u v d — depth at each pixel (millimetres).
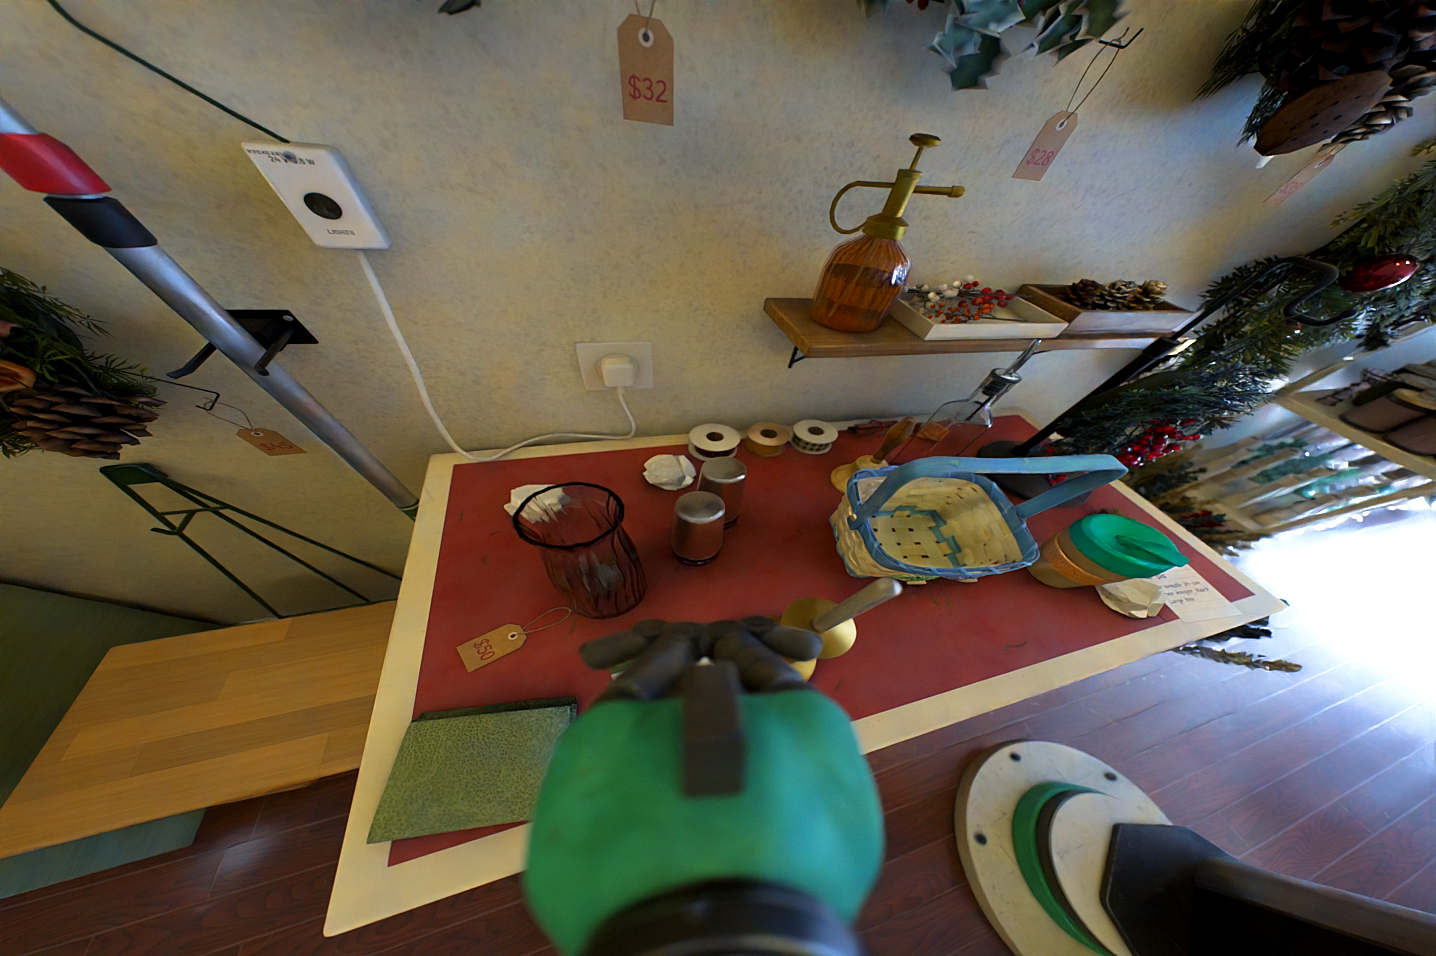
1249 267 569
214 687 529
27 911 634
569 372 487
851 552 434
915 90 321
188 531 577
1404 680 1234
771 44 278
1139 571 399
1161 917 684
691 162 328
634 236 368
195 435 442
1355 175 506
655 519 497
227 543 622
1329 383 1181
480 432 540
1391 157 494
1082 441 535
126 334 341
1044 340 467
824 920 75
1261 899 645
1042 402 853
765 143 328
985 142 368
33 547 533
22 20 206
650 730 112
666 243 380
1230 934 640
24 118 218
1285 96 345
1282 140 354
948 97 330
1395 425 859
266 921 655
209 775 470
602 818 95
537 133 290
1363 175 509
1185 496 1329
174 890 666
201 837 711
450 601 396
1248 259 601
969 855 791
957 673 406
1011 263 500
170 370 375
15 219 267
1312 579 1493
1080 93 351
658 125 302
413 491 617
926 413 778
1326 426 923
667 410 591
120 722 493
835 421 726
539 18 245
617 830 90
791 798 96
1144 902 695
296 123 259
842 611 223
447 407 490
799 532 509
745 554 476
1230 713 1095
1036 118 360
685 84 286
